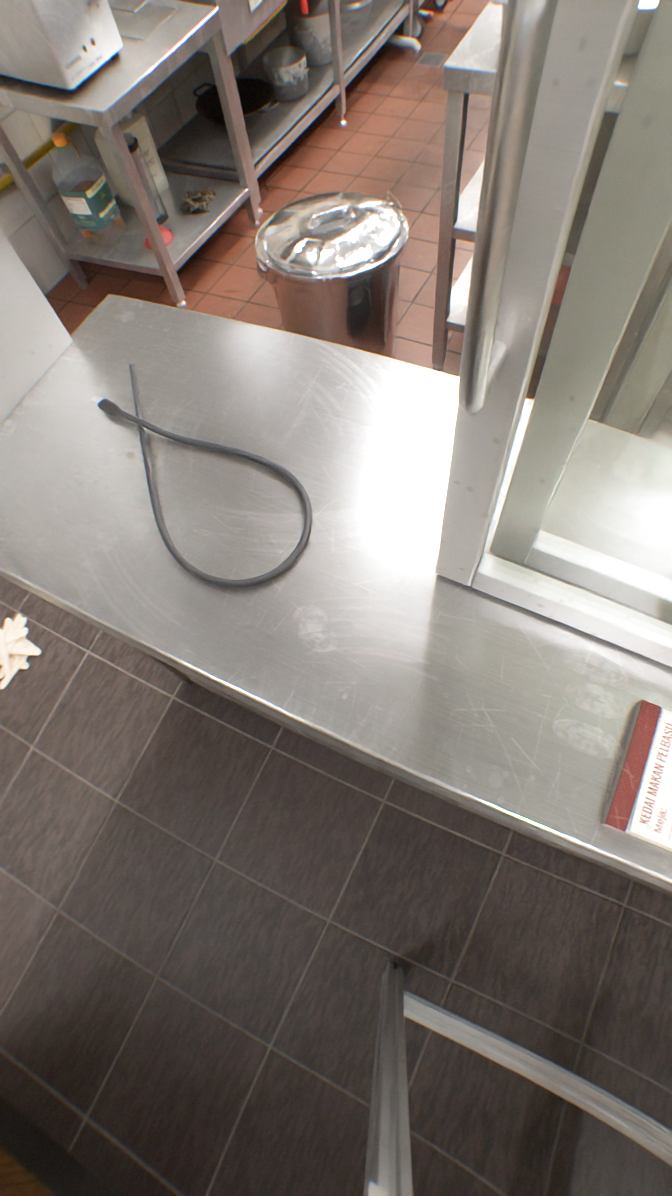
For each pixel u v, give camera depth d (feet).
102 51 4.606
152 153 6.275
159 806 4.187
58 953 3.783
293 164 7.769
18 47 4.388
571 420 0.722
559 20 0.315
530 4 0.243
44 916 3.894
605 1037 3.351
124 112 4.588
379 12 8.431
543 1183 3.094
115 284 6.874
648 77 0.380
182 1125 3.323
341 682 1.063
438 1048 3.403
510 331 0.536
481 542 0.936
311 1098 3.336
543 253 0.445
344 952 3.691
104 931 3.831
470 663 1.059
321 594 1.138
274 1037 3.499
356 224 4.309
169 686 4.572
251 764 4.275
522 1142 3.170
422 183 7.299
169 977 3.683
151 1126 3.332
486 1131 3.203
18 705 4.596
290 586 1.151
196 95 7.144
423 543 1.168
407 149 7.724
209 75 7.865
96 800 4.231
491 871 3.841
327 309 4.598
